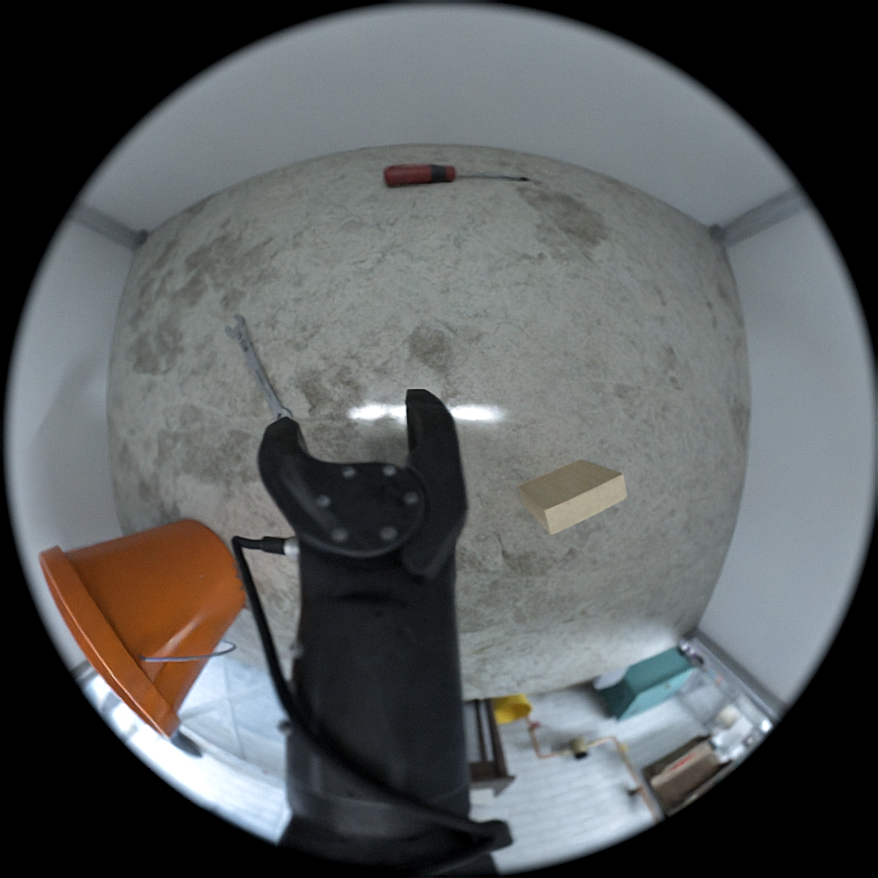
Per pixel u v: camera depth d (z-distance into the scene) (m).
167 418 0.295
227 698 0.655
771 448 0.262
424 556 0.079
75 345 0.170
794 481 0.201
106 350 0.262
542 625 0.337
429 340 0.297
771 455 0.262
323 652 0.061
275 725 0.835
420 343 0.297
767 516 0.256
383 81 0.132
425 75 0.127
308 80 0.102
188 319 0.282
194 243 0.266
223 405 0.297
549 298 0.294
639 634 0.351
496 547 0.322
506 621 0.334
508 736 0.978
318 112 0.166
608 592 0.336
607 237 0.285
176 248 0.264
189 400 0.294
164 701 0.078
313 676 0.055
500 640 0.338
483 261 0.288
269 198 0.266
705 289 0.293
